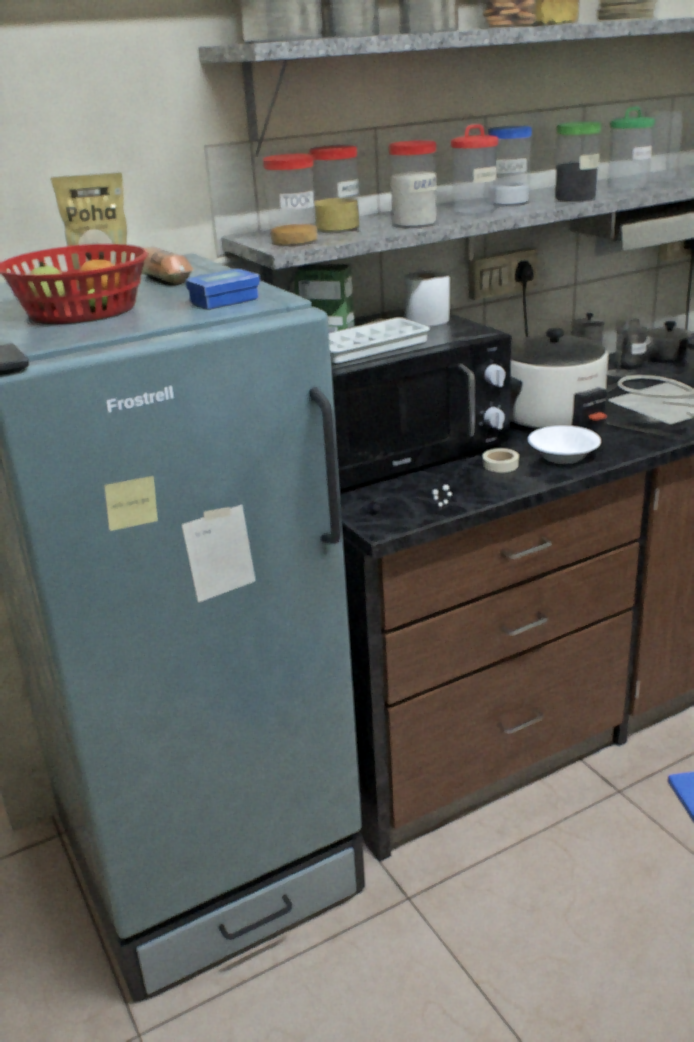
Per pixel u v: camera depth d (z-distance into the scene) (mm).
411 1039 1783
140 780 1667
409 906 2056
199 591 1582
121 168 1874
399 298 2289
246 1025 1827
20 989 1925
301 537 1644
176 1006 1871
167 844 1753
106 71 1796
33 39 1717
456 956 1938
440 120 2178
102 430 1396
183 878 1803
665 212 2348
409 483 1996
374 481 2014
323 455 1604
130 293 1538
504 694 2150
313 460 1598
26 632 1777
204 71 1884
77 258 1716
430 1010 1834
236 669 1681
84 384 1357
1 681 2157
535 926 1992
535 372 2121
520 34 1895
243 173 1988
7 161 1770
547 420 2161
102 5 1752
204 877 1829
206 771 1734
